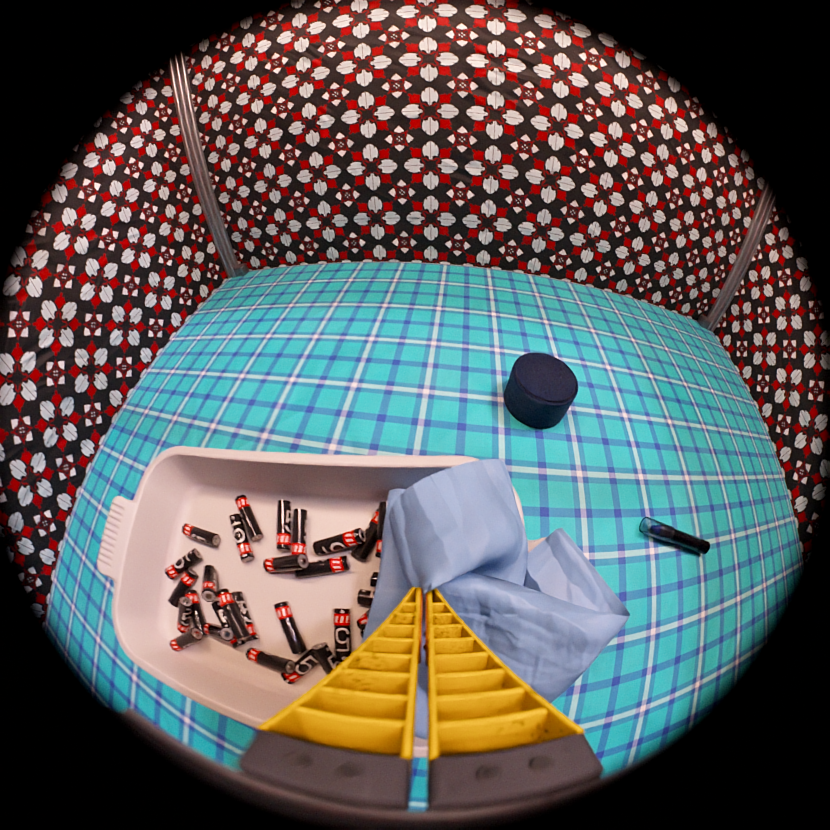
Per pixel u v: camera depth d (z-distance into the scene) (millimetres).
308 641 189
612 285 516
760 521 190
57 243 149
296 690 156
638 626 173
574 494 270
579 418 328
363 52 214
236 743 110
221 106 269
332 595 216
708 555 195
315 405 354
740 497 224
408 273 552
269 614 202
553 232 464
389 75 257
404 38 187
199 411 357
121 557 156
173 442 325
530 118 289
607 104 211
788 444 212
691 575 188
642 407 334
